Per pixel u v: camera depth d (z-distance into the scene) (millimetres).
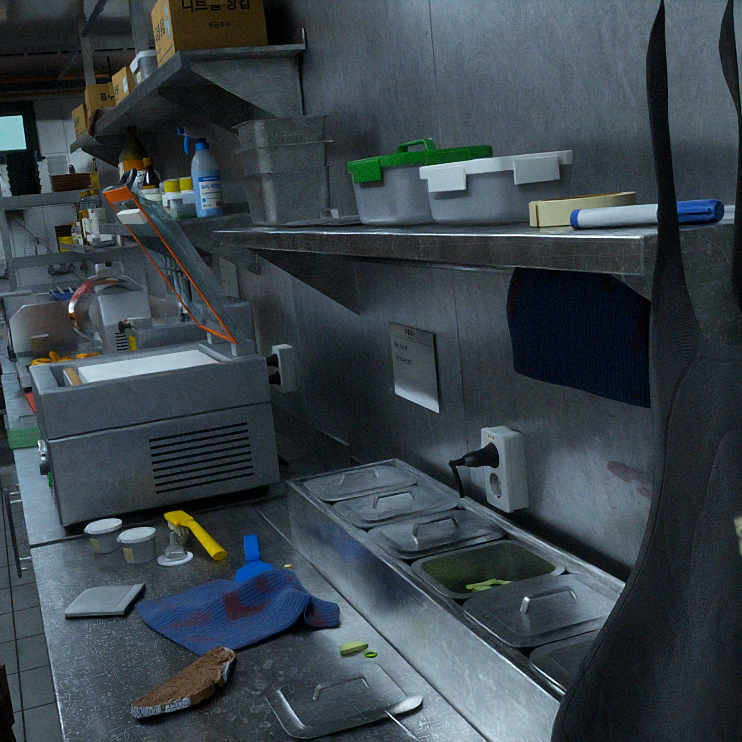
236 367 2190
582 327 1179
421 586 1326
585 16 1206
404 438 1978
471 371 1650
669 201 641
